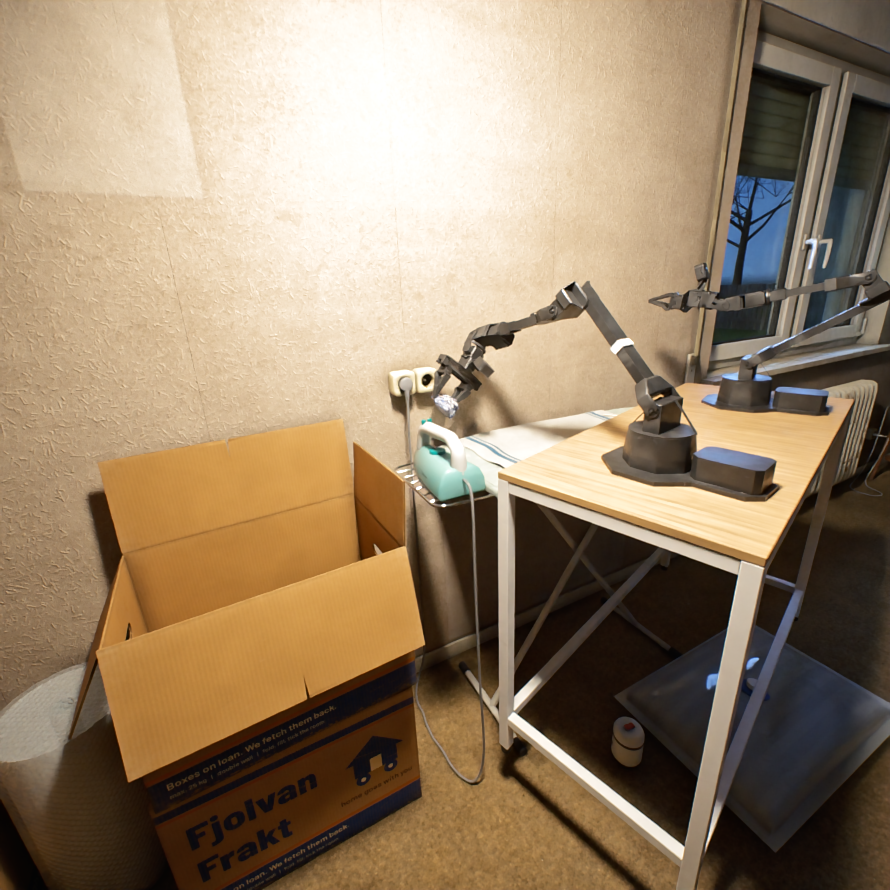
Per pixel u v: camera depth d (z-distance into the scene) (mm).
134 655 713
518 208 1277
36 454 916
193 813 869
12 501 918
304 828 1013
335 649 856
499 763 1246
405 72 1047
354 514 1242
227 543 1086
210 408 1043
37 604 986
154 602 1036
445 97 1103
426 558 1457
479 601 1623
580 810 1125
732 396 1277
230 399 1058
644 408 842
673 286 1658
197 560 1061
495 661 1590
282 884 1010
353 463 1248
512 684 1088
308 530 1184
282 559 1169
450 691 1479
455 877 1007
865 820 1075
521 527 1623
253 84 920
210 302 987
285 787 958
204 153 913
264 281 1025
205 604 1097
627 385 1684
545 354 1462
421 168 1122
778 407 1229
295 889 1000
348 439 1223
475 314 1303
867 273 1038
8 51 755
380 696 1012
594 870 1008
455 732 1340
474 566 985
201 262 960
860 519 2390
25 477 917
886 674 1462
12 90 769
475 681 1484
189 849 887
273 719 885
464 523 1493
